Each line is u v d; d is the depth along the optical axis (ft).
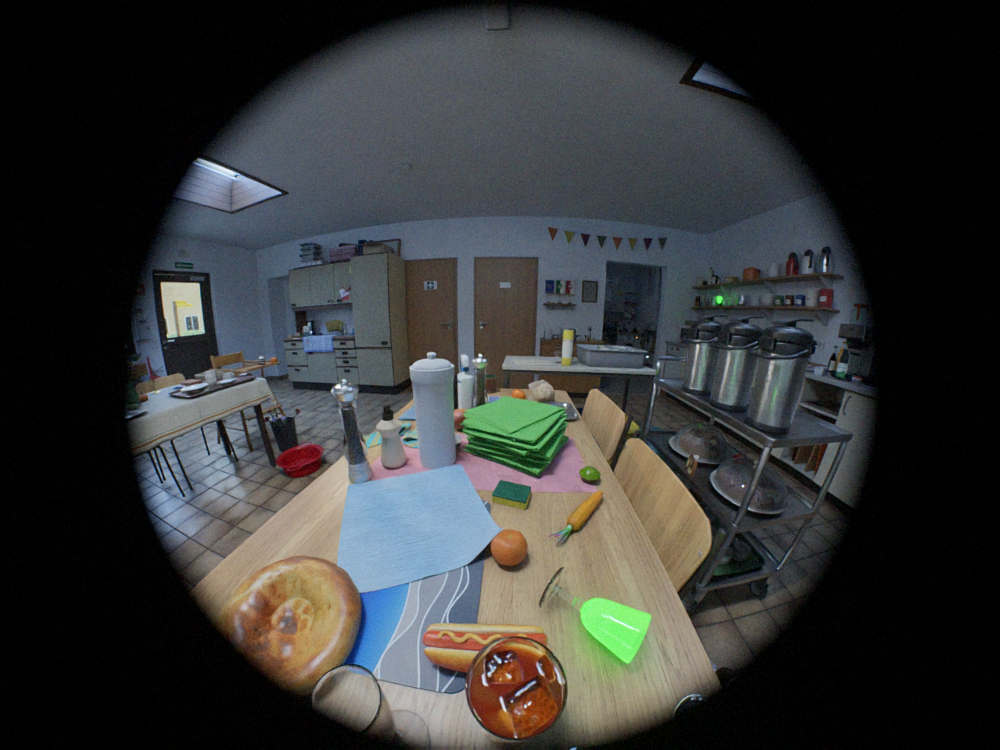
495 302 12.131
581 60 2.952
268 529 1.281
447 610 0.985
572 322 12.190
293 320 14.261
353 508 1.604
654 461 1.968
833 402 4.646
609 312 20.004
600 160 6.164
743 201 6.541
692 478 3.025
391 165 6.480
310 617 0.793
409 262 11.967
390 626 0.876
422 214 10.677
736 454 3.231
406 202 9.271
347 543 1.305
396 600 1.006
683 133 4.323
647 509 1.871
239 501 4.134
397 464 2.119
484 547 1.285
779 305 6.413
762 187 5.389
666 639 0.788
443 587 1.104
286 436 6.247
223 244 10.000
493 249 11.595
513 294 11.970
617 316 20.026
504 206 10.015
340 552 1.233
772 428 2.000
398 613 0.942
